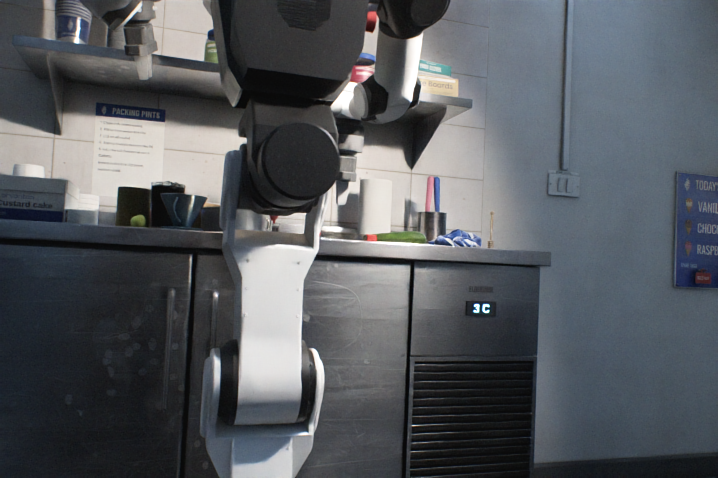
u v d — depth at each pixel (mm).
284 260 1038
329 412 1485
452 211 2308
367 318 1522
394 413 1536
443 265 1592
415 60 1226
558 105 2468
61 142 1904
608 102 2543
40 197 1377
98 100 1940
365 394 1514
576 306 2465
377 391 1524
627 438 2521
